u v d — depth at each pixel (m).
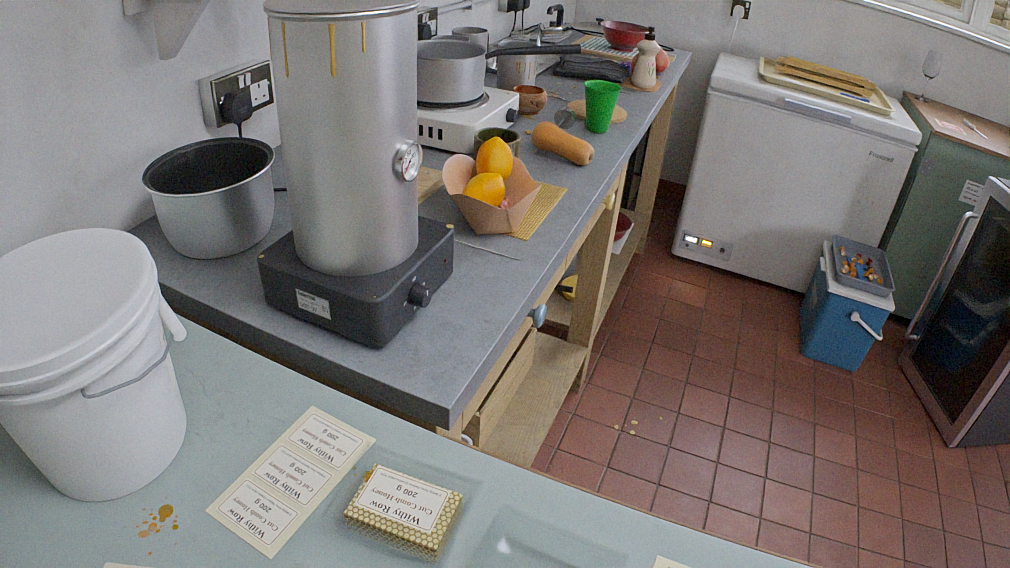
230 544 0.456
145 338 0.451
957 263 1.684
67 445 0.412
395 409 0.694
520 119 1.321
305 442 0.554
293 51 0.518
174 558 0.436
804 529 1.434
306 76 0.528
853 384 1.916
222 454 0.534
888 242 2.069
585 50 1.906
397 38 0.538
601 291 1.657
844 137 1.919
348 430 0.571
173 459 0.522
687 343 2.083
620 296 2.302
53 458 0.418
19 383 0.351
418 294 0.683
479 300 0.760
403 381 0.635
